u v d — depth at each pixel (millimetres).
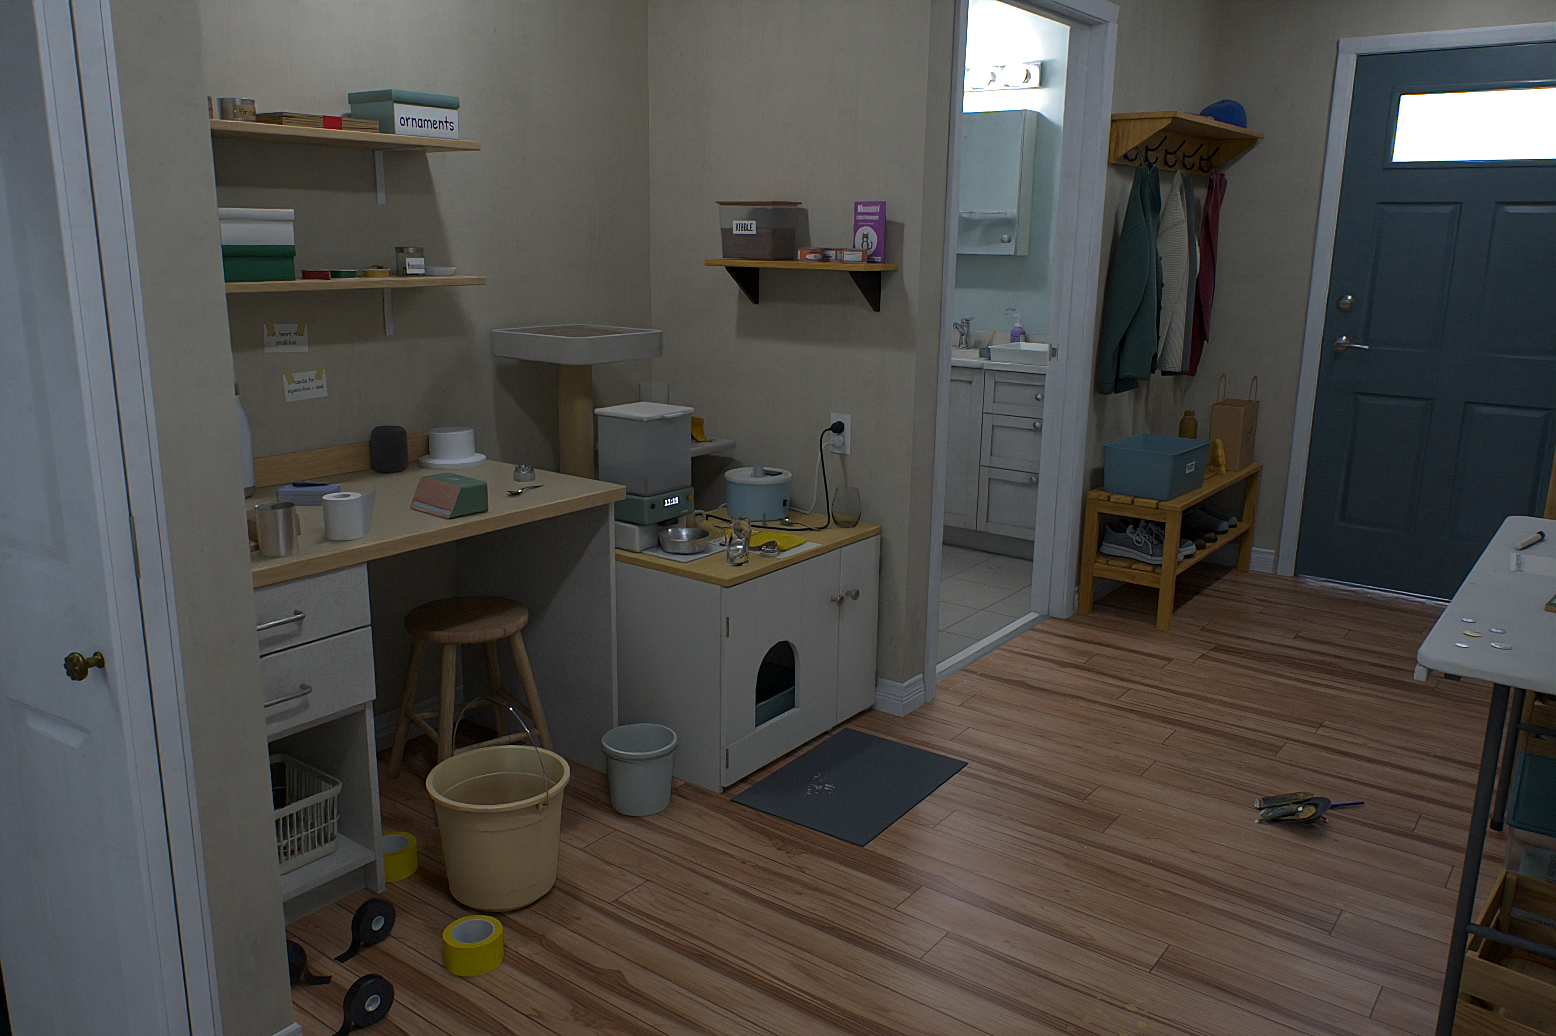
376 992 2059
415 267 2840
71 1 1158
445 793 2479
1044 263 5300
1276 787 3007
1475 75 4206
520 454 3394
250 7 2581
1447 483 4490
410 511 2550
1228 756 3183
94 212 1208
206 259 1618
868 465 3342
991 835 2746
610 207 3528
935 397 3307
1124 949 2315
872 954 2287
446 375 3146
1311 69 4516
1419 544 4586
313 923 2362
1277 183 4660
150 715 1329
